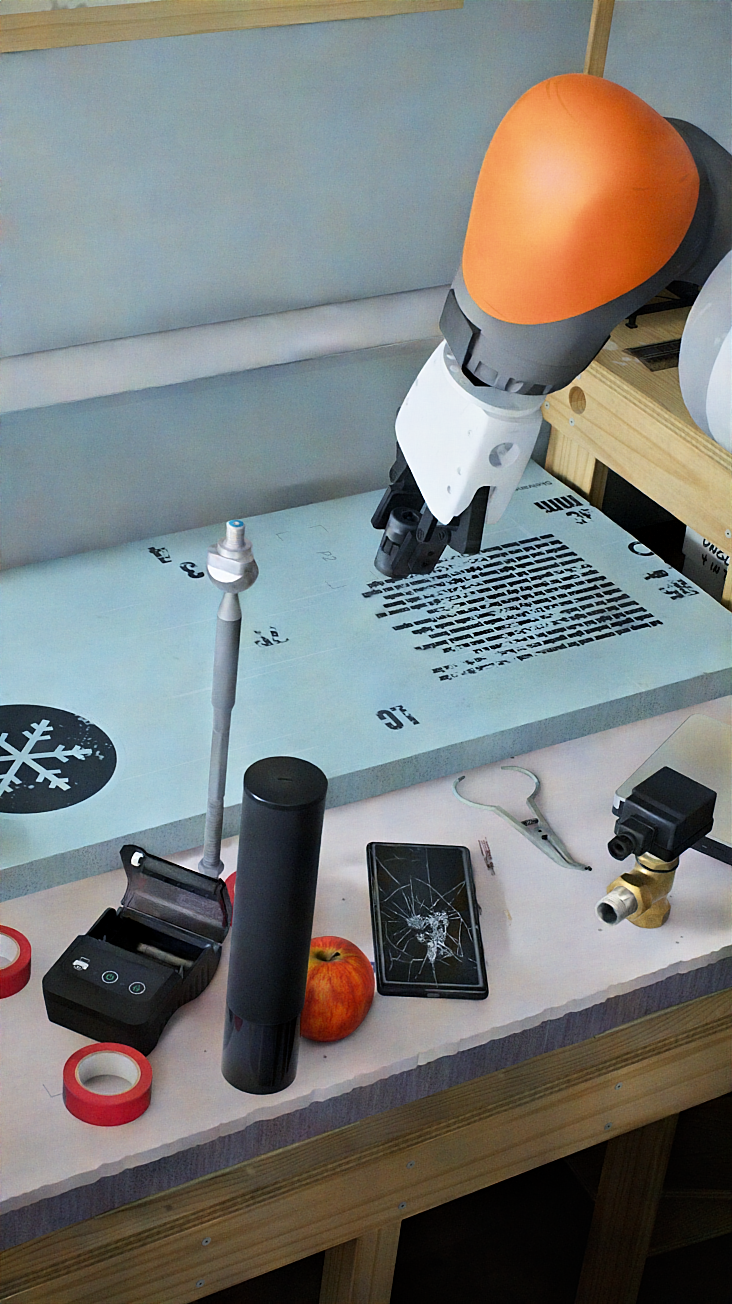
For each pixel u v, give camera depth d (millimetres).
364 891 1652
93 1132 1427
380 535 2034
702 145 1402
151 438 2017
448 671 1854
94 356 1882
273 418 2077
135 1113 1435
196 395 2019
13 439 1943
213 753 1574
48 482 1984
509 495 1524
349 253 2025
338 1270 1664
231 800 1681
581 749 1829
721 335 1248
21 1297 1434
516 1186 2640
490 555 2019
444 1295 2494
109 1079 1468
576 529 2073
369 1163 1552
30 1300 1440
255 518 2041
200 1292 1528
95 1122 1429
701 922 1655
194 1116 1446
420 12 1933
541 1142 1646
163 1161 1472
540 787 1780
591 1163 2659
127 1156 1414
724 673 1896
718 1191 2619
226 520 2110
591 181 1314
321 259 2013
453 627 1912
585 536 2064
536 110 1334
